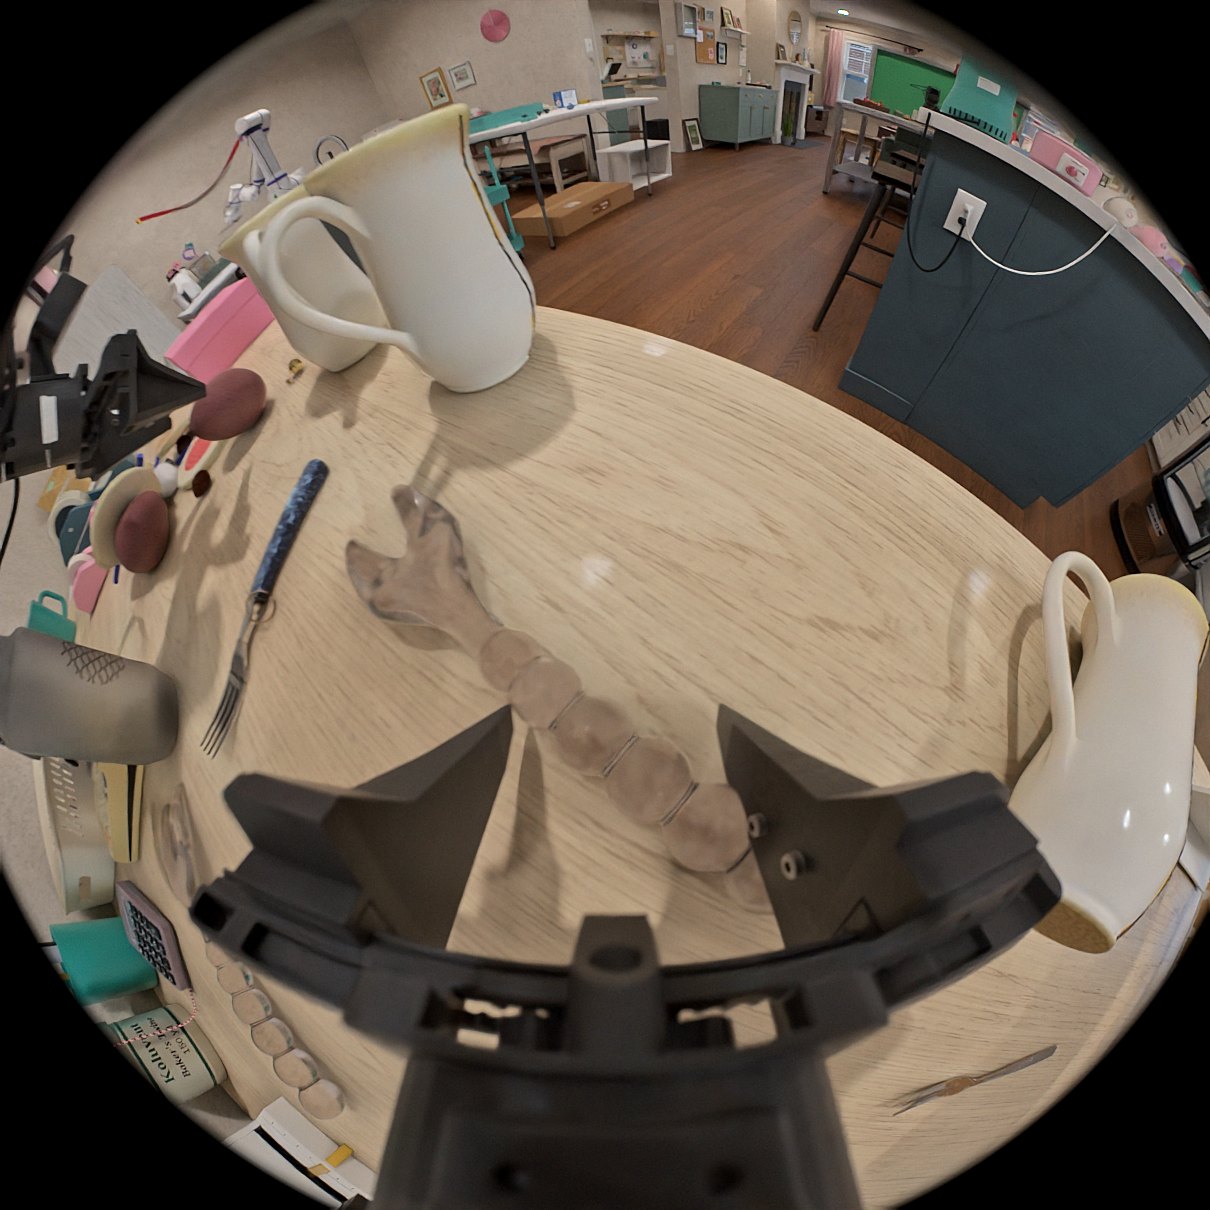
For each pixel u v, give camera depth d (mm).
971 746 107
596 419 170
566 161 1838
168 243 892
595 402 174
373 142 54
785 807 75
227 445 232
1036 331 438
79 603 203
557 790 124
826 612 131
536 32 712
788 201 1641
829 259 1334
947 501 138
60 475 316
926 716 114
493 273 128
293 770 136
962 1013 64
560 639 141
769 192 1713
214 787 137
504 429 175
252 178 1093
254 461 211
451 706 138
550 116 866
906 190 554
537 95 1269
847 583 134
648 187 1690
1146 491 551
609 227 1590
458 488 168
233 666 155
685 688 130
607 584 145
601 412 171
